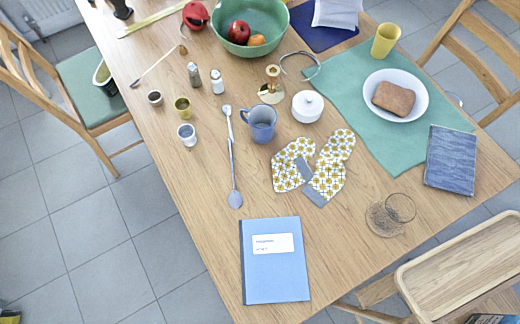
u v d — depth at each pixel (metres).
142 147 1.785
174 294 1.477
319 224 0.839
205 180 0.893
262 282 0.780
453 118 0.955
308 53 1.064
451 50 1.231
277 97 0.990
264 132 0.864
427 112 0.965
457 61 1.986
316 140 0.937
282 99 0.994
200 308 1.451
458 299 0.761
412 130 0.943
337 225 0.837
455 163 0.882
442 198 0.861
